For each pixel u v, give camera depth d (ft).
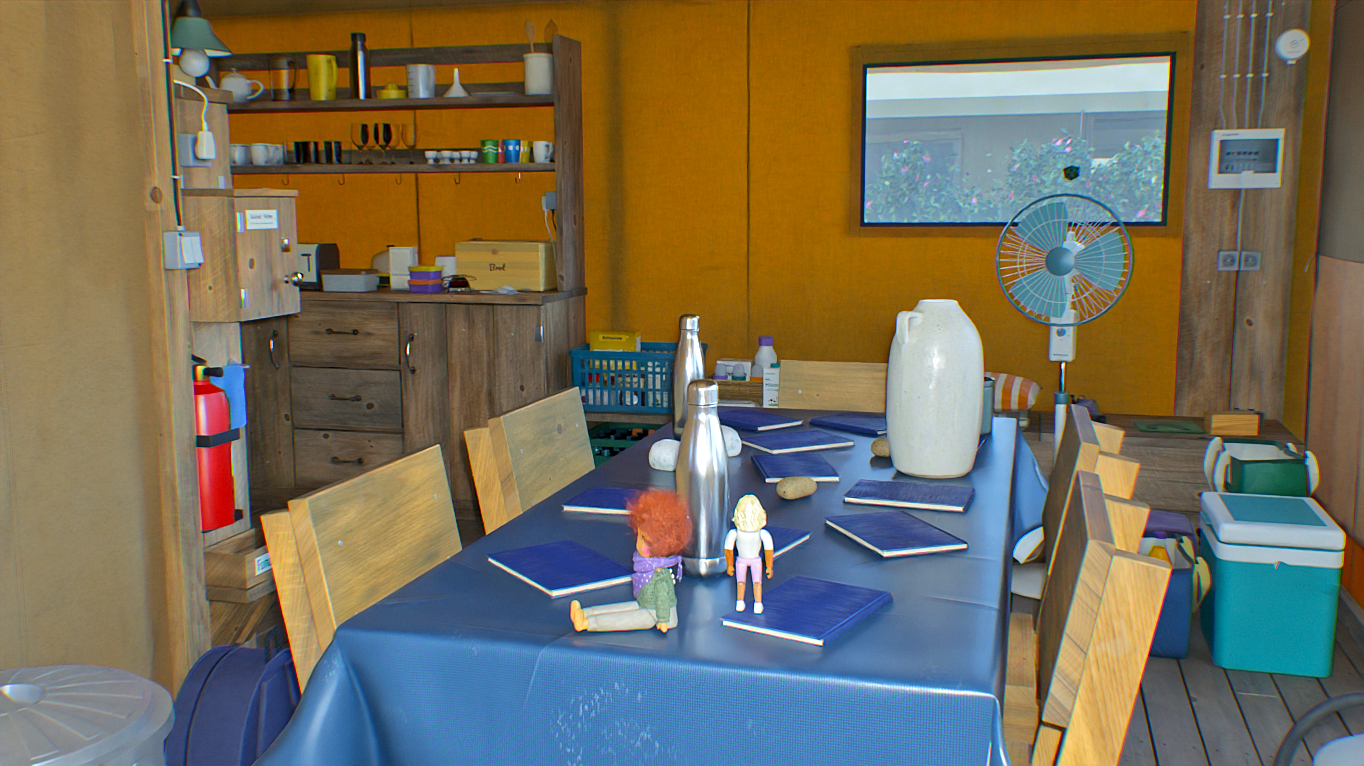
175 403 8.092
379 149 17.604
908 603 4.922
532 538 5.887
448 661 4.539
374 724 4.799
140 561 7.986
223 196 8.553
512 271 16.028
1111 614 4.739
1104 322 15.294
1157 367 15.172
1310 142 14.394
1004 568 5.379
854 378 9.662
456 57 16.828
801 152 16.033
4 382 6.922
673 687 4.309
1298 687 10.626
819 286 16.131
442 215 17.515
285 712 7.993
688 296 16.669
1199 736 9.666
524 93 16.633
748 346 16.584
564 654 4.416
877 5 15.502
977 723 4.055
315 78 16.857
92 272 7.525
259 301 8.837
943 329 6.969
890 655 4.358
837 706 4.160
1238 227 14.541
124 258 7.760
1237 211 14.545
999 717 4.009
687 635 4.568
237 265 8.597
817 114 15.851
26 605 7.131
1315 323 14.360
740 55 16.034
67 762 5.553
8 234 6.948
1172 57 14.662
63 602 7.404
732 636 4.557
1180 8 14.594
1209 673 10.930
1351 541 12.619
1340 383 13.115
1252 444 13.041
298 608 5.521
